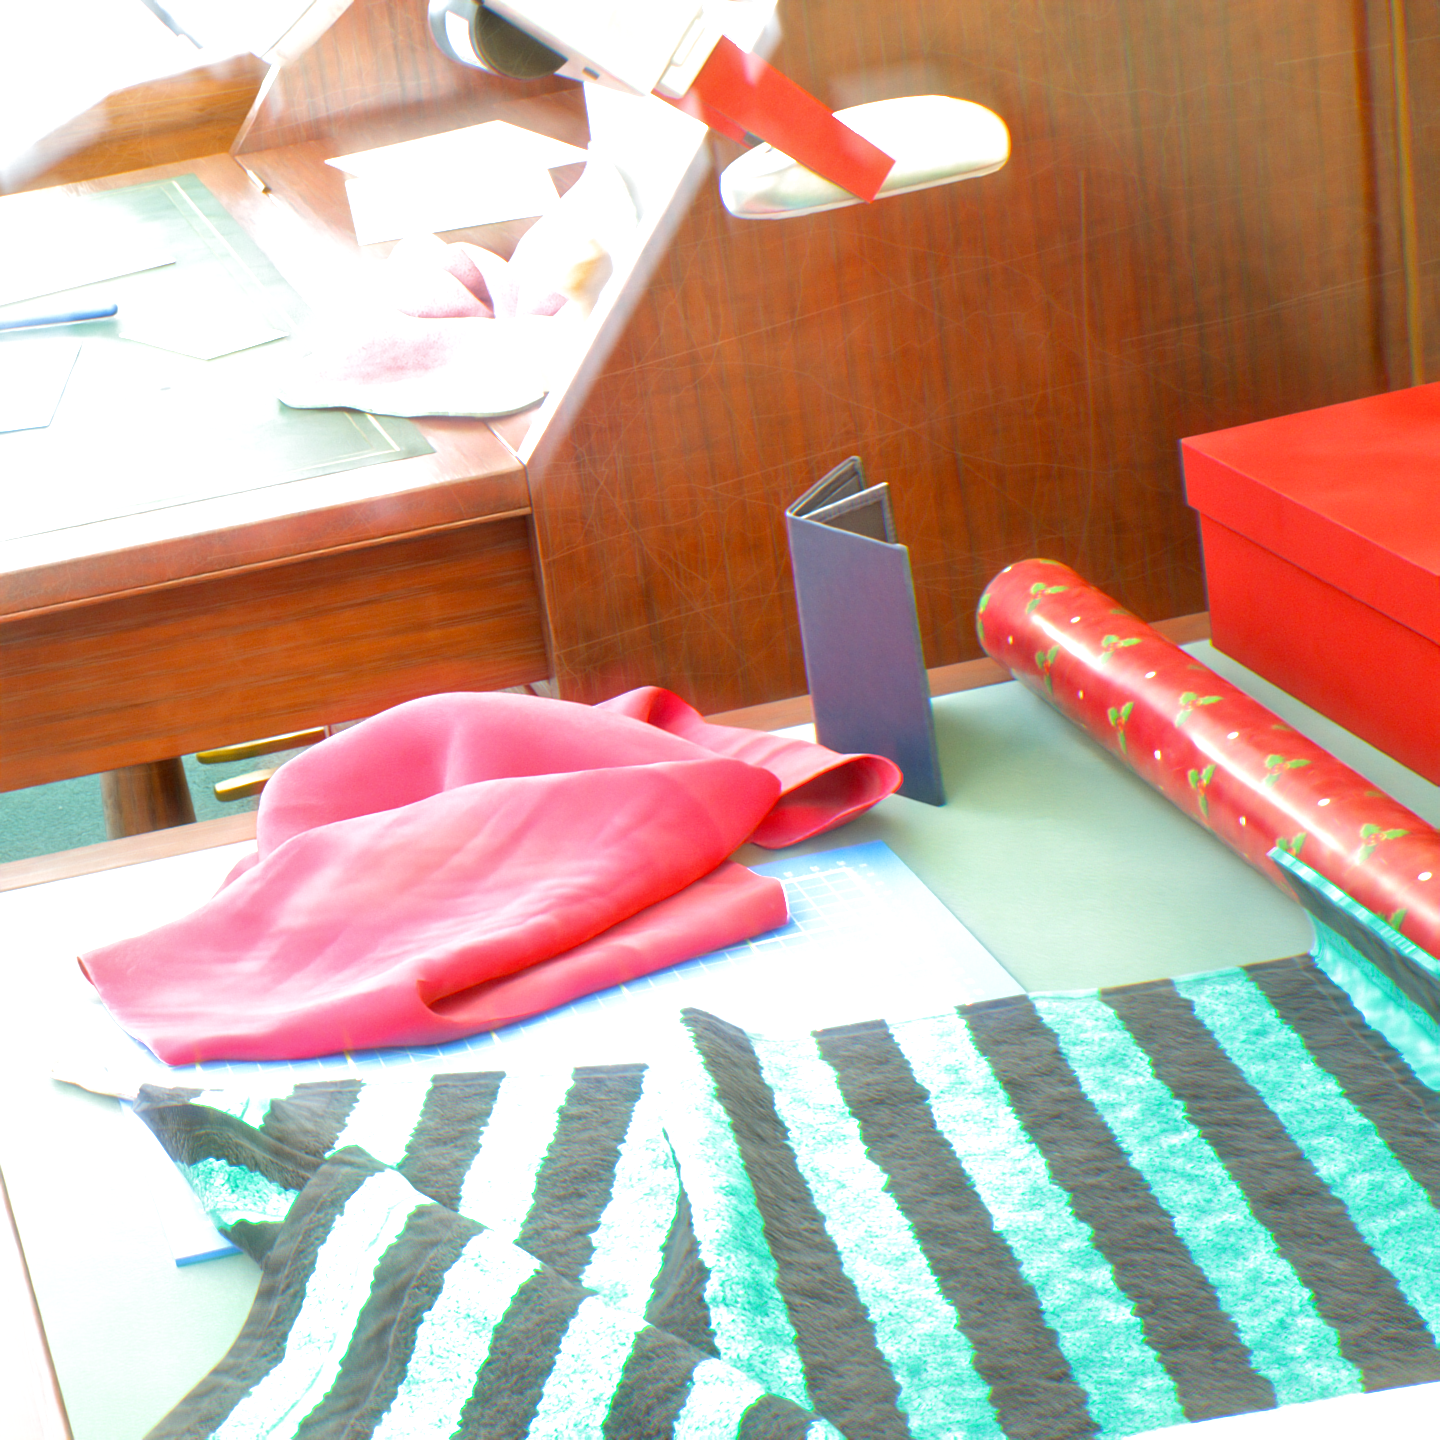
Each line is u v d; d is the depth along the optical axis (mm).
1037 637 1654
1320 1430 759
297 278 2315
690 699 1924
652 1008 1462
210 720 1923
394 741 1656
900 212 1876
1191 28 1870
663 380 1883
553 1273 1246
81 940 1627
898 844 1574
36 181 2750
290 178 2575
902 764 1613
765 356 1886
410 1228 1276
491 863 1556
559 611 1906
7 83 3010
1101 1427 1141
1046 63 1866
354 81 2668
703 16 1497
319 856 1586
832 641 1630
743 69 1510
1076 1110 1327
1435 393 1692
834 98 1859
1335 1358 1154
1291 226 1899
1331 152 1893
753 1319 1217
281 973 1542
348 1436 1209
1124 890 1496
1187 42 1872
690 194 1863
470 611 1924
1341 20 1877
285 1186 1340
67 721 1915
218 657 1915
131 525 1906
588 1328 1205
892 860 1552
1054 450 1914
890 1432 1158
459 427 1965
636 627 1912
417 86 2674
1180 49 1872
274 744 3680
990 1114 1334
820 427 1898
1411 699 1539
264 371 2130
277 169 2608
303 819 1632
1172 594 1939
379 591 1916
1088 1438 1137
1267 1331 1175
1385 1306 1176
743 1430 1136
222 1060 1485
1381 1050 1329
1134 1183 1273
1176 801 1524
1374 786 1433
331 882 1571
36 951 1624
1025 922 1484
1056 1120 1322
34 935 1640
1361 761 1571
